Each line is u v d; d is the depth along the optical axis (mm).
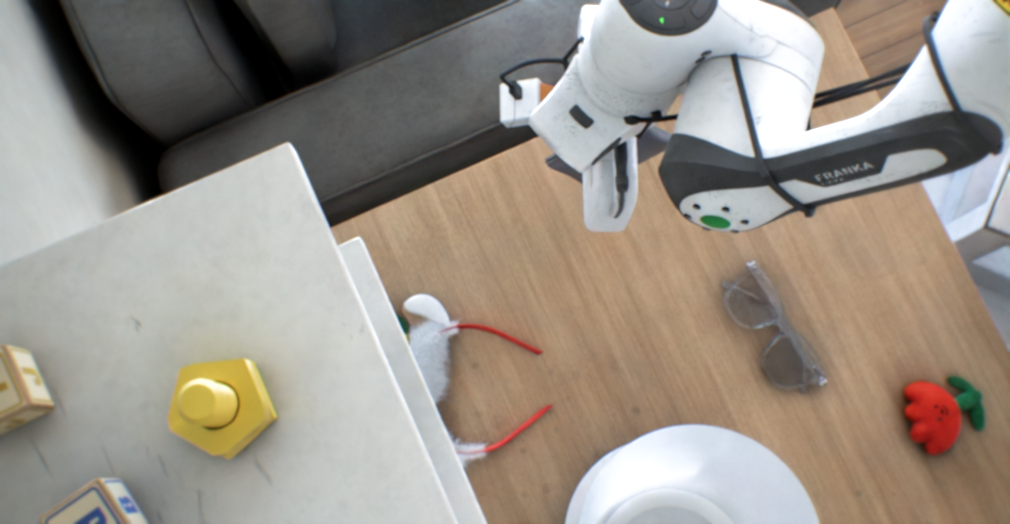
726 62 1031
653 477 1029
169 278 708
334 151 1589
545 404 1384
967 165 928
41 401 679
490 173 1422
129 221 713
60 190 1268
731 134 1005
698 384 1388
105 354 702
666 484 1019
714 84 1028
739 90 1012
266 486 692
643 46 1004
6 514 690
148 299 707
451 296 1402
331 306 706
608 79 1070
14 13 1410
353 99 1599
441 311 1386
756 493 1038
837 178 961
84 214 1317
